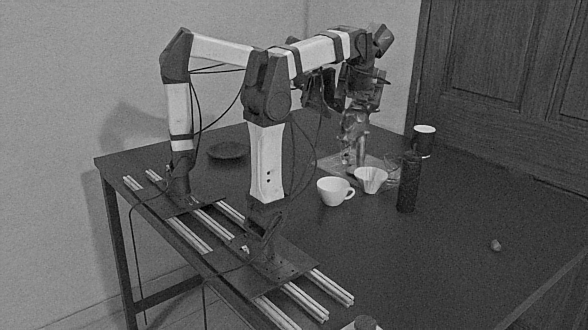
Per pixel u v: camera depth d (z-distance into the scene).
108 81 1.809
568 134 1.528
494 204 1.381
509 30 1.591
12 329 1.898
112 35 1.761
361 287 1.026
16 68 1.592
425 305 0.977
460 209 1.349
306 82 1.235
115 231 1.733
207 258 1.067
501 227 1.264
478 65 1.709
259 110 0.894
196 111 2.112
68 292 2.004
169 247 2.274
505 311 0.966
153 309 2.214
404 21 1.903
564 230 1.257
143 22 1.820
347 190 1.327
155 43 1.880
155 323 2.131
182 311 2.206
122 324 2.122
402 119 2.042
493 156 1.754
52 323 1.997
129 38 1.806
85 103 1.781
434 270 1.086
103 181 1.640
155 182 1.387
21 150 1.690
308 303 0.946
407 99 1.993
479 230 1.248
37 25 1.589
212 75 2.103
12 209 1.739
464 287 1.033
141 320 2.147
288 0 2.235
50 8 1.597
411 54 1.918
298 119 2.046
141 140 1.985
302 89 1.267
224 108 2.207
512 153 1.693
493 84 1.684
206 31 2.009
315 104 1.236
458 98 1.808
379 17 1.994
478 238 1.213
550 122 1.566
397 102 2.039
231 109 2.235
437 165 1.628
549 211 1.349
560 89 1.521
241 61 1.221
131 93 1.886
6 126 1.632
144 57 1.870
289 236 1.204
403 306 0.973
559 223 1.290
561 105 1.526
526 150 1.650
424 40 1.847
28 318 1.926
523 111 1.623
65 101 1.731
